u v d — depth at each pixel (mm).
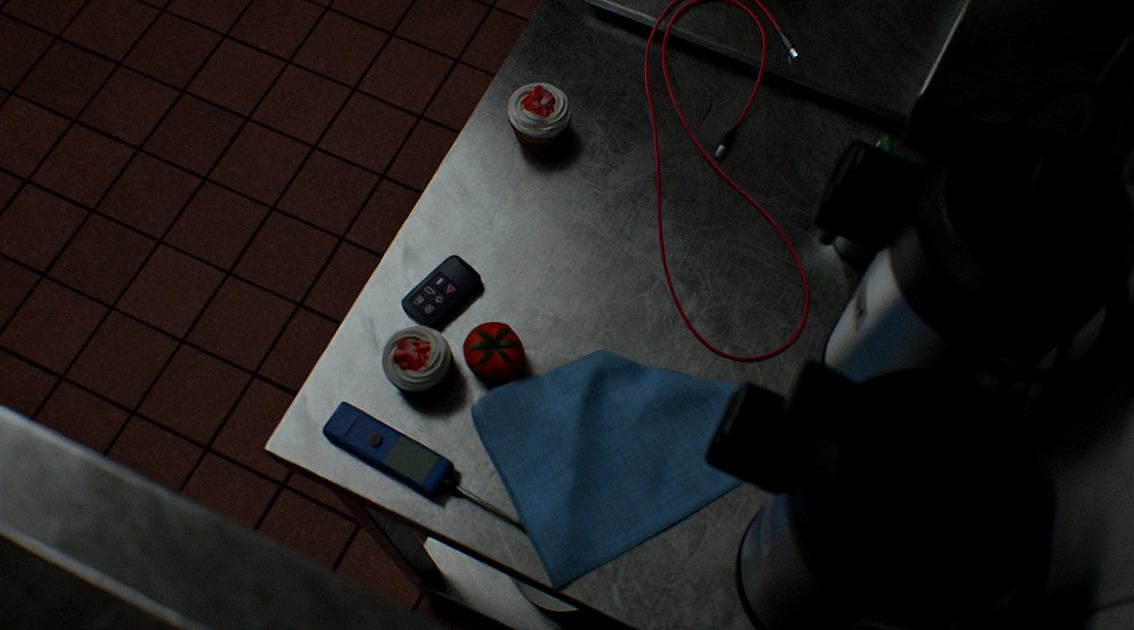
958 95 1082
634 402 1033
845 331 949
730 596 972
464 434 1029
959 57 1036
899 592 640
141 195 2154
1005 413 674
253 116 2230
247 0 2349
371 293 1087
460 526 994
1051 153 748
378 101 2249
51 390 1992
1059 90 920
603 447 1016
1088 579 710
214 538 490
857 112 1179
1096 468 787
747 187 1140
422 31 2320
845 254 1099
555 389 1037
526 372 1055
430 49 2304
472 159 1150
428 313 1063
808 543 688
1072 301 713
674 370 1046
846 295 1091
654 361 1061
